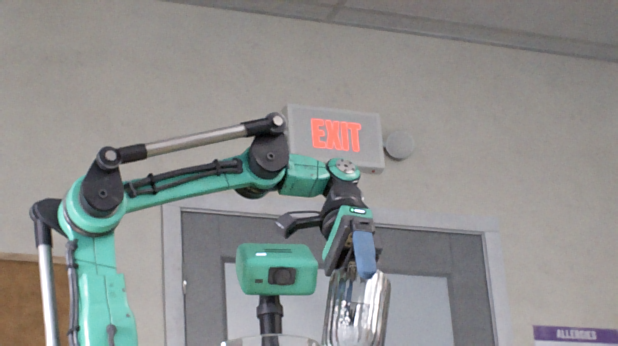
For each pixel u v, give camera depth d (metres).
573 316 4.192
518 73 4.501
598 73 4.626
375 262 1.438
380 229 4.075
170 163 3.912
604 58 4.639
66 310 3.608
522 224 4.263
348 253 1.503
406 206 4.137
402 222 4.096
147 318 3.698
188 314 3.748
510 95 4.452
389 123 4.238
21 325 3.548
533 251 4.237
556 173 4.391
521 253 4.218
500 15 4.337
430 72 4.374
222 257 3.858
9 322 3.540
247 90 4.103
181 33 4.101
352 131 4.121
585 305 4.225
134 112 3.937
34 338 3.546
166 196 1.475
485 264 4.155
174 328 3.699
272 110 4.106
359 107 4.222
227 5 4.173
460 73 4.415
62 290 3.626
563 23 4.408
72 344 1.393
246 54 4.153
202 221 3.877
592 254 4.313
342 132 4.107
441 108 4.332
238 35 4.170
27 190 3.723
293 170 1.549
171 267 3.768
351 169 1.578
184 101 4.010
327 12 4.251
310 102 4.165
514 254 4.207
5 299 3.561
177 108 3.993
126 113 3.927
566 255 4.275
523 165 4.356
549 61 4.570
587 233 4.339
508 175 4.320
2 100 3.804
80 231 1.437
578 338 4.162
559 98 4.521
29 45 3.903
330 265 1.512
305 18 4.270
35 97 3.844
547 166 4.389
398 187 4.155
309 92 4.179
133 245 3.770
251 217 3.946
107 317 1.389
